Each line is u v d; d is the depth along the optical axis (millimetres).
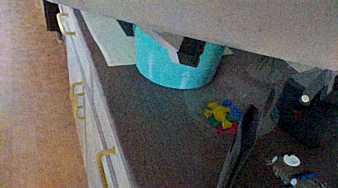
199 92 556
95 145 795
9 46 2072
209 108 522
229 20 92
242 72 639
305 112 458
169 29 110
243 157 290
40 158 1384
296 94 461
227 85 590
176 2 93
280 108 491
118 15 114
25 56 2008
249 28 92
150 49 516
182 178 394
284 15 82
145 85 547
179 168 406
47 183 1290
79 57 870
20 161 1359
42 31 2305
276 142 478
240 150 284
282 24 85
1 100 1648
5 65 1898
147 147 427
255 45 99
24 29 2284
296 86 458
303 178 375
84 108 971
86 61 744
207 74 556
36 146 1435
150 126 463
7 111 1589
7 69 1869
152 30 132
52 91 1767
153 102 511
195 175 401
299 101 456
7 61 1934
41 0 2090
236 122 503
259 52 104
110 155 595
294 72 672
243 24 91
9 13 2443
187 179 394
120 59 601
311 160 459
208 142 454
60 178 1316
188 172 403
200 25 100
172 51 148
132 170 392
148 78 562
